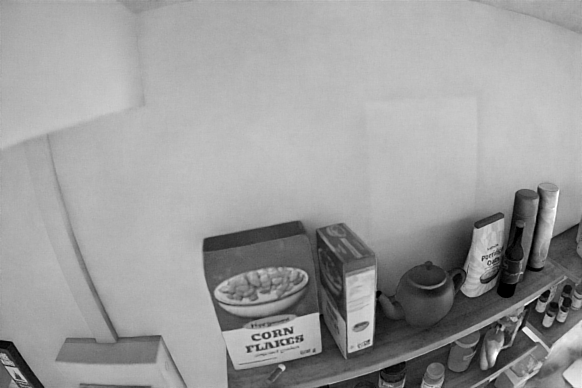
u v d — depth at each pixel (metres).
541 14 0.567
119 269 0.632
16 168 0.522
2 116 0.148
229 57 0.552
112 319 0.665
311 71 0.585
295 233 0.603
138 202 0.599
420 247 0.747
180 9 0.507
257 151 0.613
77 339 0.658
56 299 0.625
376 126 0.638
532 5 0.506
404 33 0.589
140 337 0.685
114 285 0.641
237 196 0.631
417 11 0.578
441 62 0.620
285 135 0.613
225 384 0.781
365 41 0.583
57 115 0.231
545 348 0.987
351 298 0.542
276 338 0.586
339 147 0.638
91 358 0.595
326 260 0.609
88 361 0.583
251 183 0.629
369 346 0.595
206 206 0.626
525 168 0.750
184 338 0.711
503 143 0.709
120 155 0.566
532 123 0.712
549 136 0.739
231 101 0.577
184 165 0.596
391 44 0.592
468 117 0.669
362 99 0.617
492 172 0.727
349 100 0.613
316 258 0.702
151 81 0.538
